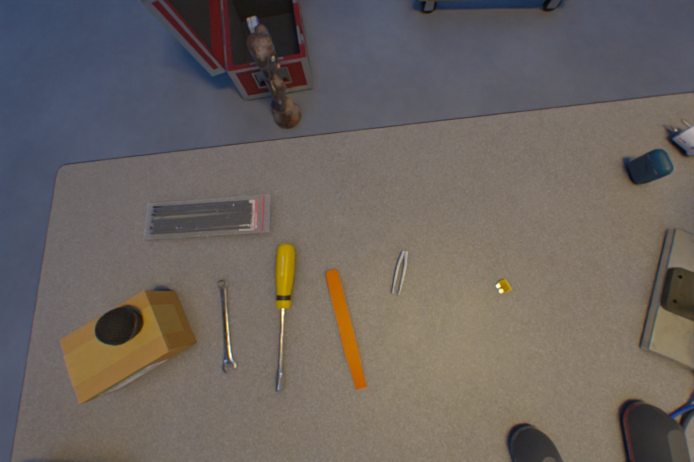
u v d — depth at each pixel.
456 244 0.475
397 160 0.516
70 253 0.516
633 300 0.438
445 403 0.423
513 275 0.458
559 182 0.488
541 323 0.439
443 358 0.437
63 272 0.508
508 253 0.466
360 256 0.481
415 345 0.444
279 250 0.459
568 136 0.506
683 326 0.414
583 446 0.400
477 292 0.456
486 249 0.470
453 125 0.525
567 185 0.486
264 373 0.449
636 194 0.475
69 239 0.522
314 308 0.466
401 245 0.481
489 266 0.464
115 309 0.386
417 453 0.411
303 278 0.479
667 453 0.353
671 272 0.425
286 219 0.504
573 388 0.417
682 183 0.474
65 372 0.468
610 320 0.434
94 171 0.551
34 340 0.484
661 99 0.511
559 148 0.502
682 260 0.434
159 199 0.529
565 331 0.435
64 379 0.466
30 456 0.443
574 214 0.474
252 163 0.533
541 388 0.419
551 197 0.483
